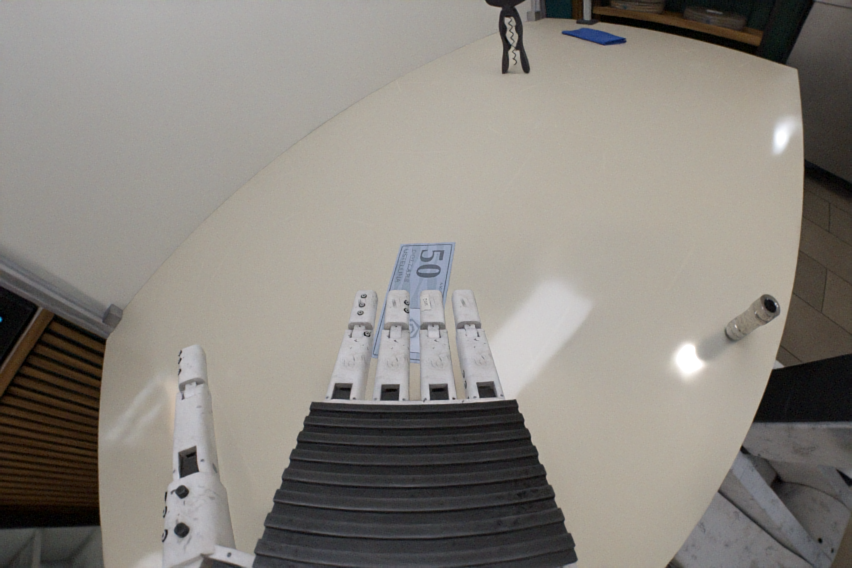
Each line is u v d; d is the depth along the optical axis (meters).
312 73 0.545
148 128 0.378
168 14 0.290
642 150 0.316
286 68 0.502
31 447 0.508
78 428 0.645
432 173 0.390
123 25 0.251
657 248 0.240
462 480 0.064
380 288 0.304
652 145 0.316
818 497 0.244
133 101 0.332
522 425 0.084
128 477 0.245
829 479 0.230
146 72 0.322
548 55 0.564
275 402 0.261
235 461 0.233
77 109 0.266
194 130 0.447
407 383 0.117
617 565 0.123
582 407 0.192
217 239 0.483
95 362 0.641
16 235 0.260
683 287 0.212
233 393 0.280
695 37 1.032
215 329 0.346
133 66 0.300
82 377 0.615
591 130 0.362
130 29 0.262
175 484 0.058
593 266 0.251
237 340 0.322
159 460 0.251
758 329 0.168
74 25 0.198
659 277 0.225
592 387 0.197
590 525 0.144
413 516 0.056
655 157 0.303
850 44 0.425
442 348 0.136
